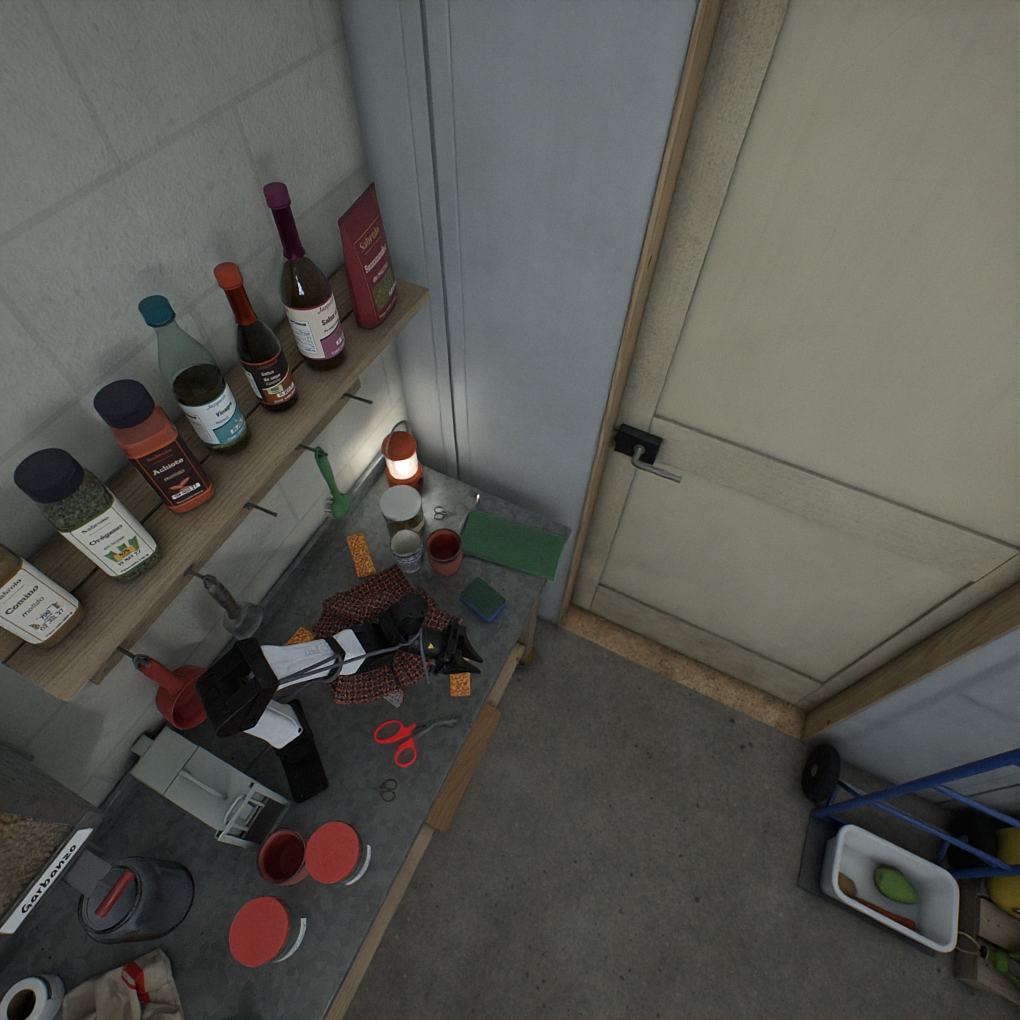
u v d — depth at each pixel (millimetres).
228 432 860
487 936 1783
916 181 858
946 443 1143
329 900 1106
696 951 1775
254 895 1107
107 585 780
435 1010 1687
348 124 1039
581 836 1933
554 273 1114
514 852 1904
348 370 1006
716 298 1133
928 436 1149
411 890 1842
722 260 1073
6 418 712
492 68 890
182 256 843
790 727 2136
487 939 1779
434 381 1523
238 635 1187
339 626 1366
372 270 991
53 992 998
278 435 925
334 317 938
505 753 2066
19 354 698
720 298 1129
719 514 1591
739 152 924
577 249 1054
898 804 2007
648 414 1419
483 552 1503
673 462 1505
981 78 750
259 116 869
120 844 1147
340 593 1429
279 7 830
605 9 773
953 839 1642
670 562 1864
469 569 1488
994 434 1087
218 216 872
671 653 2277
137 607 764
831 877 1758
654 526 1761
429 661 1349
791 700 2151
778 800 2005
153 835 1157
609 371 1233
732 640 2047
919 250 922
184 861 1134
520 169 990
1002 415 1055
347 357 1023
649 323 1228
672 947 1779
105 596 771
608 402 1291
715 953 1774
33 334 703
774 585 1713
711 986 1731
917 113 802
